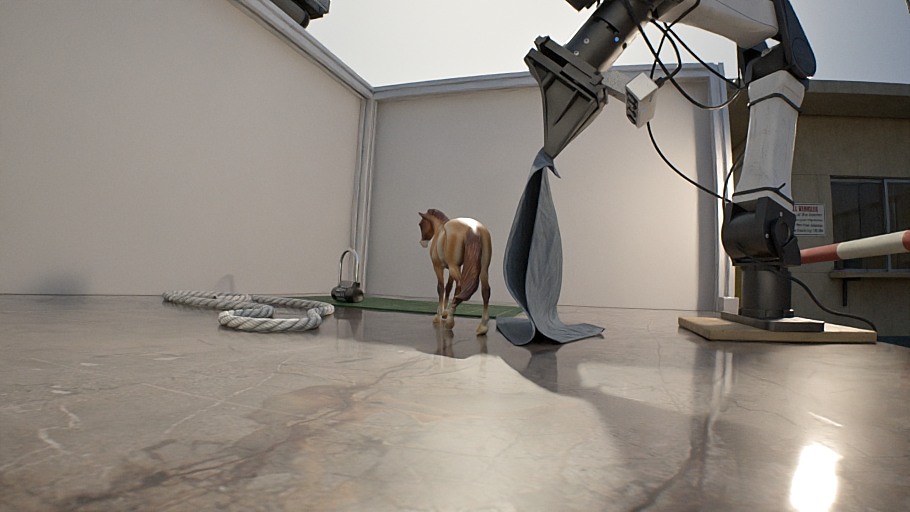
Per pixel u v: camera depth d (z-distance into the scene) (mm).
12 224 466
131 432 128
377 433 155
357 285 797
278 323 396
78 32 531
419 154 1296
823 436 141
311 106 1100
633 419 179
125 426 132
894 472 101
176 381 196
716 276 993
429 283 1247
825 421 158
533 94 1202
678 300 1031
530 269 456
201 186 781
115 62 596
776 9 516
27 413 124
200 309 532
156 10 655
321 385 218
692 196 1042
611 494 111
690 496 106
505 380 252
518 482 119
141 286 662
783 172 503
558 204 1152
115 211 616
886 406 168
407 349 348
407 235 1283
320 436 148
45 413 128
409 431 160
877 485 96
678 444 147
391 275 1287
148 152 669
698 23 523
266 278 958
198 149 770
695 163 1046
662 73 1054
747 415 176
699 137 1048
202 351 275
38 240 501
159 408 155
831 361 296
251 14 858
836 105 3249
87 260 572
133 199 646
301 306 686
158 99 680
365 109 1333
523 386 239
